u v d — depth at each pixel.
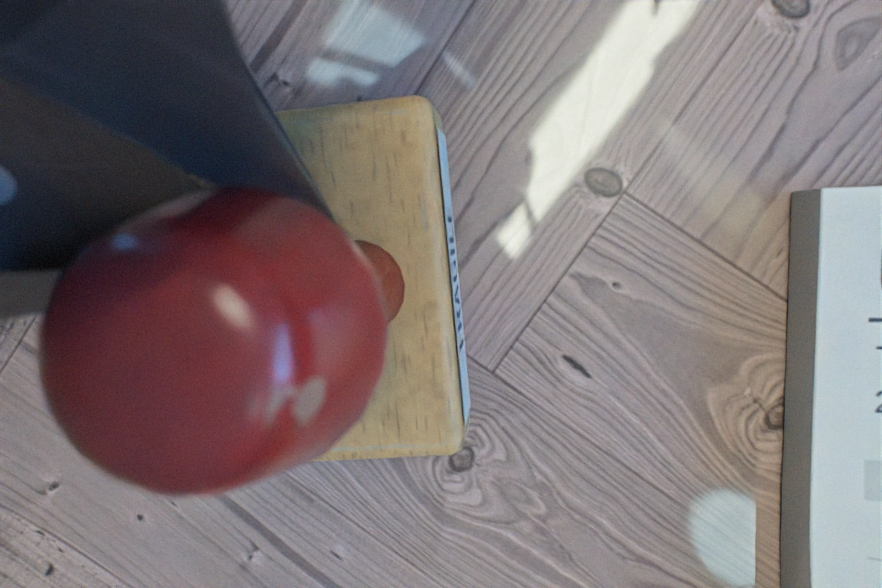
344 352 0.052
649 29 0.113
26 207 0.060
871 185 0.111
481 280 0.121
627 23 0.113
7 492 0.139
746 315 0.116
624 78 0.114
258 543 0.133
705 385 0.118
